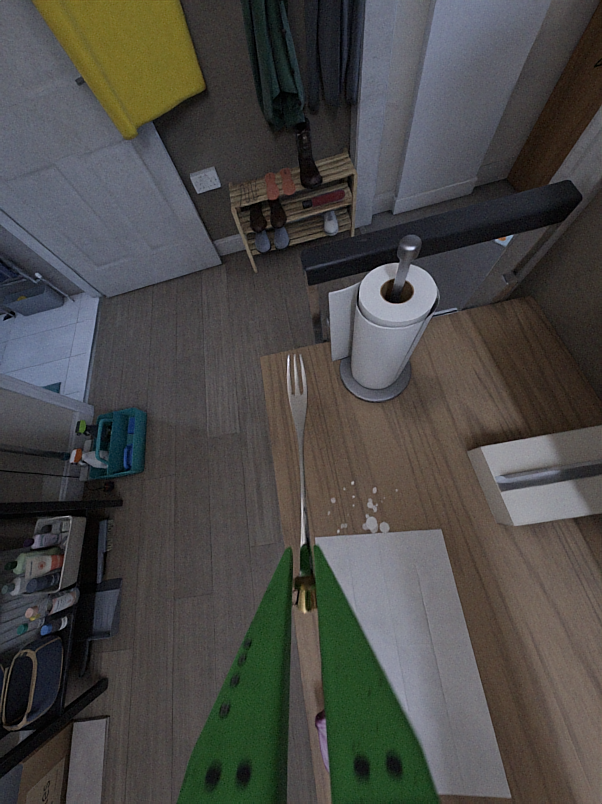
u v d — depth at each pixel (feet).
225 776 0.247
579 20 3.928
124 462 4.663
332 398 1.804
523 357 1.686
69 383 5.887
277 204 5.077
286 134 4.609
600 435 1.325
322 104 4.329
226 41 3.600
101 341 6.179
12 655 3.320
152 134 4.075
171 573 4.146
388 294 1.218
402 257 0.919
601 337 1.458
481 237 1.414
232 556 4.086
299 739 3.236
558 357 1.649
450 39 3.770
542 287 1.743
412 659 1.264
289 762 3.180
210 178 4.924
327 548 1.488
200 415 5.050
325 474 1.636
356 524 1.511
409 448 1.607
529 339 1.720
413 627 1.305
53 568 3.498
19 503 3.181
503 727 1.142
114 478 4.887
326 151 4.928
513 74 4.214
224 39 3.582
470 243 1.441
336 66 3.569
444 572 1.361
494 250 5.252
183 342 5.755
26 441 4.196
